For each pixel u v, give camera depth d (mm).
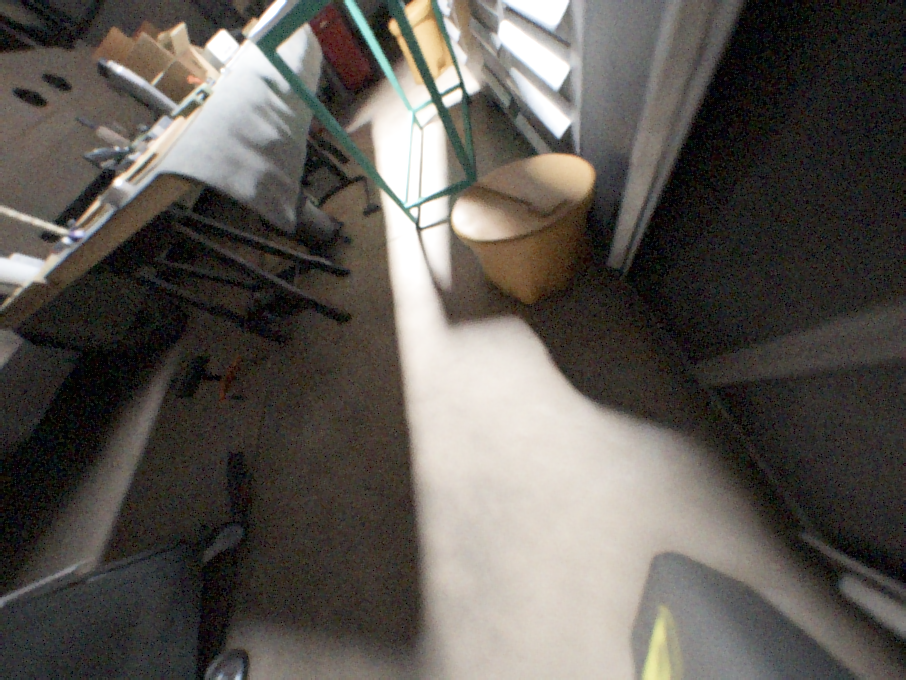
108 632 640
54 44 2151
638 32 341
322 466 995
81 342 1652
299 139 891
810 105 213
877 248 211
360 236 1575
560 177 569
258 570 928
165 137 608
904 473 262
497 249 604
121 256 857
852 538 357
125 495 1507
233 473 1110
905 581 310
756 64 236
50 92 1990
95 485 1713
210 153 543
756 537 495
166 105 1001
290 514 968
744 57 242
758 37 226
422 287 1164
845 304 248
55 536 1661
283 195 707
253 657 809
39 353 1489
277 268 1888
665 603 419
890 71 169
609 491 612
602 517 599
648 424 632
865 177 200
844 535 368
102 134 1207
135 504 1426
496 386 833
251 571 939
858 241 220
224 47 1194
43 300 741
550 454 694
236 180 570
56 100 1998
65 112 2008
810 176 233
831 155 214
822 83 201
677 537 538
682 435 598
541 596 588
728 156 296
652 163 405
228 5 3258
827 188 225
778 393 374
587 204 532
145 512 1357
